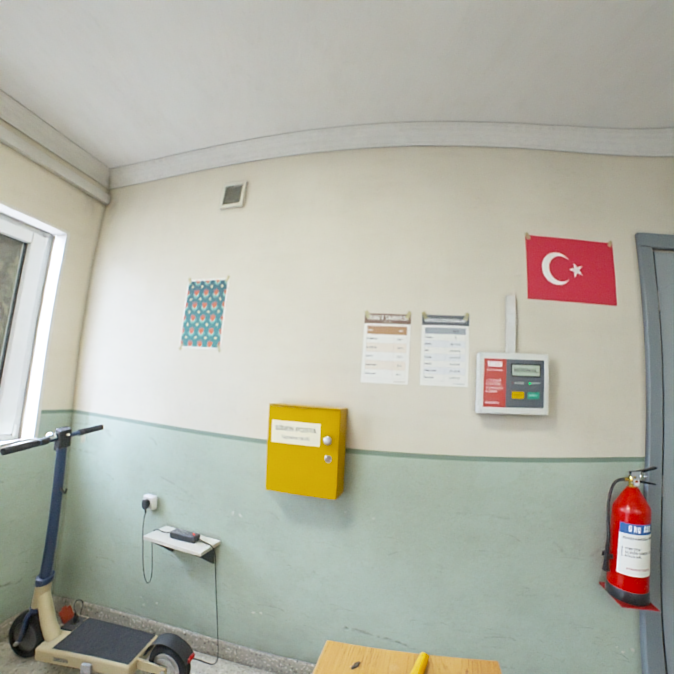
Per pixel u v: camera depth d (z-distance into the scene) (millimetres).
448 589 1346
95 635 1340
